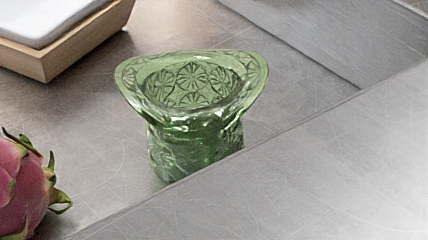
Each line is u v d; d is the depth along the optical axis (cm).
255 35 82.5
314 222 37.3
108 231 38.2
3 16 83.4
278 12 79.9
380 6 69.0
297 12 77.7
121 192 69.0
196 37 83.2
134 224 38.3
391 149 40.1
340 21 73.6
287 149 40.8
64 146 73.7
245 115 74.2
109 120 75.6
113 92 78.3
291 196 38.6
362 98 42.9
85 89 79.1
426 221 36.7
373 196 38.0
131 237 37.8
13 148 62.1
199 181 39.9
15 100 79.0
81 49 81.3
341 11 73.0
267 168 40.0
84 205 68.4
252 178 39.6
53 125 75.9
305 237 36.8
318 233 36.8
